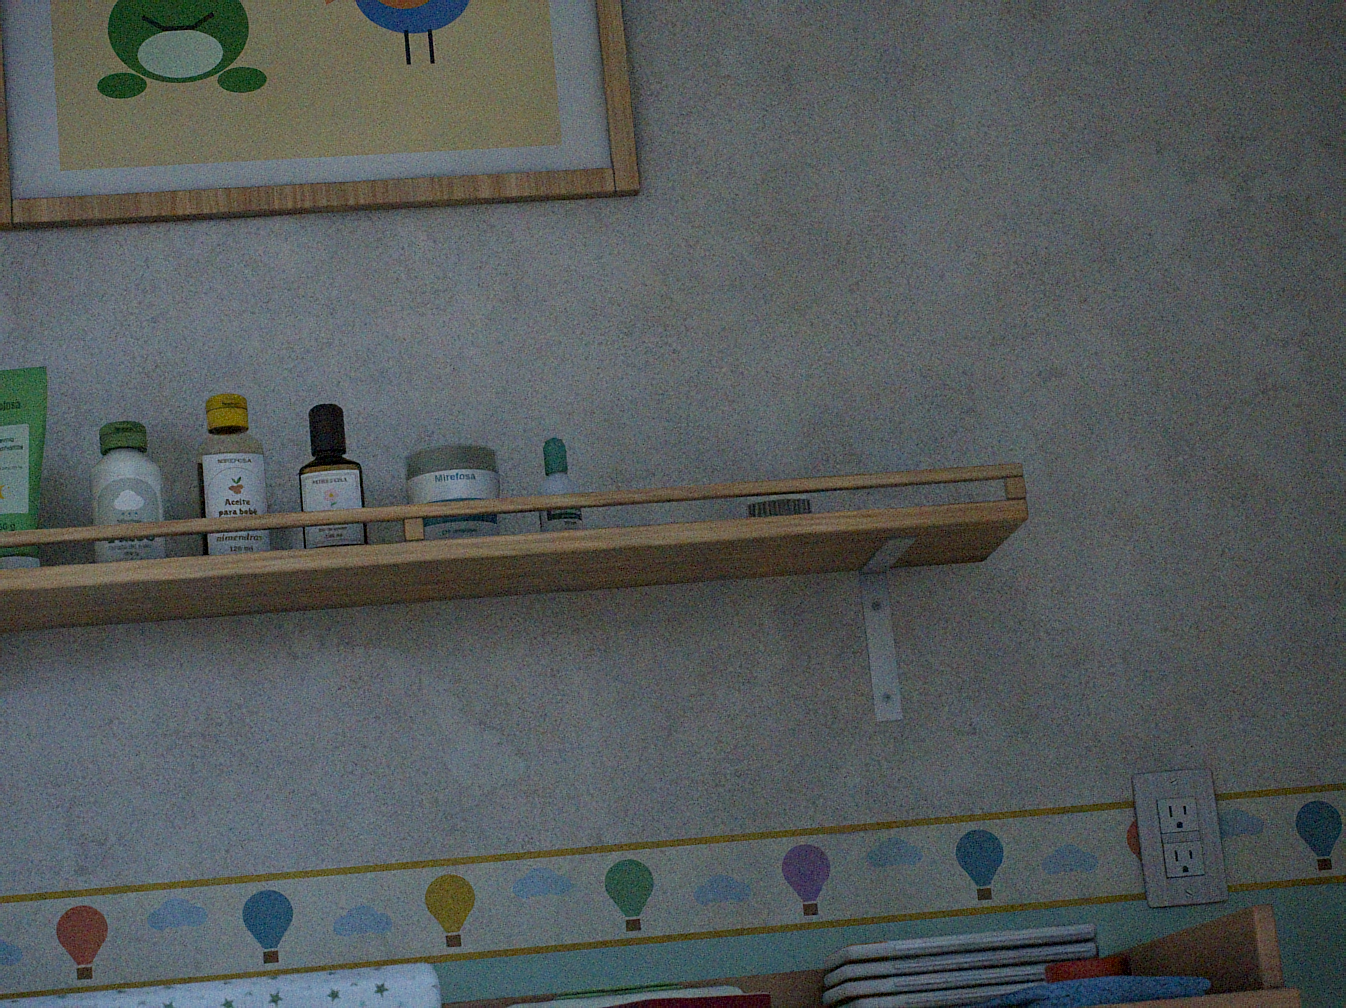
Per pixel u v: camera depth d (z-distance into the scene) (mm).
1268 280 2848
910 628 2733
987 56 2862
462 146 2769
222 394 2607
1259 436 2813
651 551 2569
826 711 2708
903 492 2760
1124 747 2734
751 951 2654
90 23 2752
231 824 2623
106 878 2600
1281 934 2714
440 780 2653
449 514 2532
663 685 2695
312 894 2618
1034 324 2810
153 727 2633
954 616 2741
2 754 2612
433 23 2792
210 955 2597
